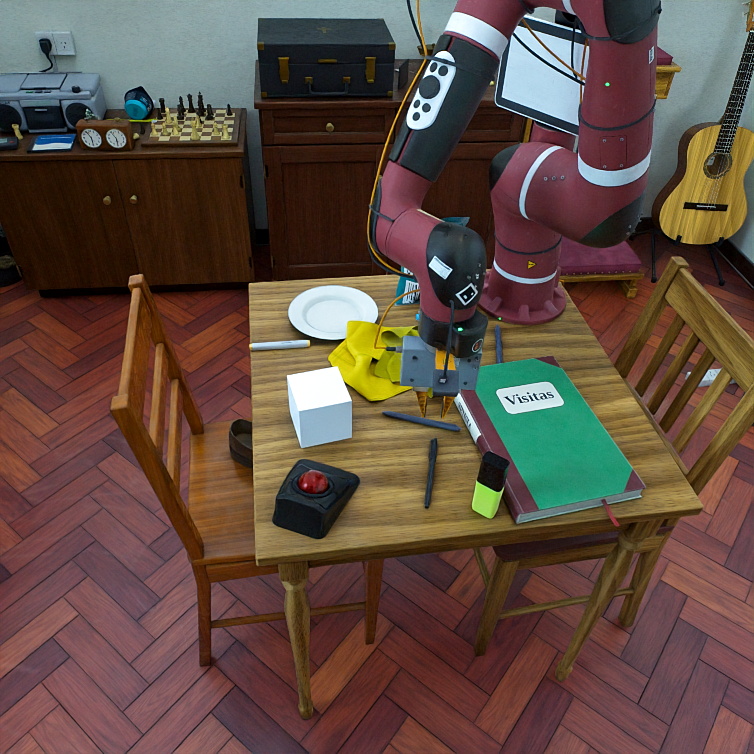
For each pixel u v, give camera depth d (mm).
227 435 1527
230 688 1546
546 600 1741
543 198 1139
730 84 2772
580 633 1426
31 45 2365
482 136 2335
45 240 2437
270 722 1494
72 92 2289
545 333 1390
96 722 1481
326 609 1511
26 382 2289
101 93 2423
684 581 1796
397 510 1039
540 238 1320
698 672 1611
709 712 1542
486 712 1525
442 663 1607
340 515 1029
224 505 1381
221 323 2571
